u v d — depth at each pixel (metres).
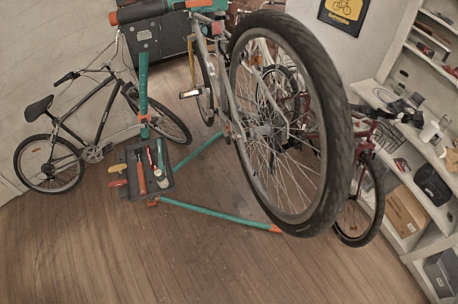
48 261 1.131
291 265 1.278
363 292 1.145
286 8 1.765
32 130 1.169
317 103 0.310
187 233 1.385
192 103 2.192
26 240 1.184
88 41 1.027
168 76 2.536
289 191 1.607
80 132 1.502
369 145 1.013
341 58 1.560
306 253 1.325
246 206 1.523
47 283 1.030
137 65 2.525
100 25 0.996
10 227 1.212
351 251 1.325
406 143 1.262
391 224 1.340
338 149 0.288
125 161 0.861
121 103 1.562
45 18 0.707
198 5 0.532
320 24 1.547
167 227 1.400
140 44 0.597
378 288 1.150
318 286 1.191
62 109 1.251
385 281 1.175
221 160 1.756
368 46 1.270
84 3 0.813
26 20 0.616
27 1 0.528
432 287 1.007
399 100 0.966
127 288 1.128
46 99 0.947
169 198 1.386
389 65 1.060
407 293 1.096
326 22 1.465
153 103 1.250
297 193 1.598
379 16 1.043
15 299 0.858
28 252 1.130
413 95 1.120
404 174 1.091
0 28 0.499
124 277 1.168
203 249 1.326
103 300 1.055
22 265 1.050
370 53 1.288
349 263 1.274
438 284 0.955
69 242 1.251
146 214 1.446
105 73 1.285
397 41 0.918
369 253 1.310
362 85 1.147
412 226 1.144
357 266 1.258
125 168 0.837
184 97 0.733
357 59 1.424
